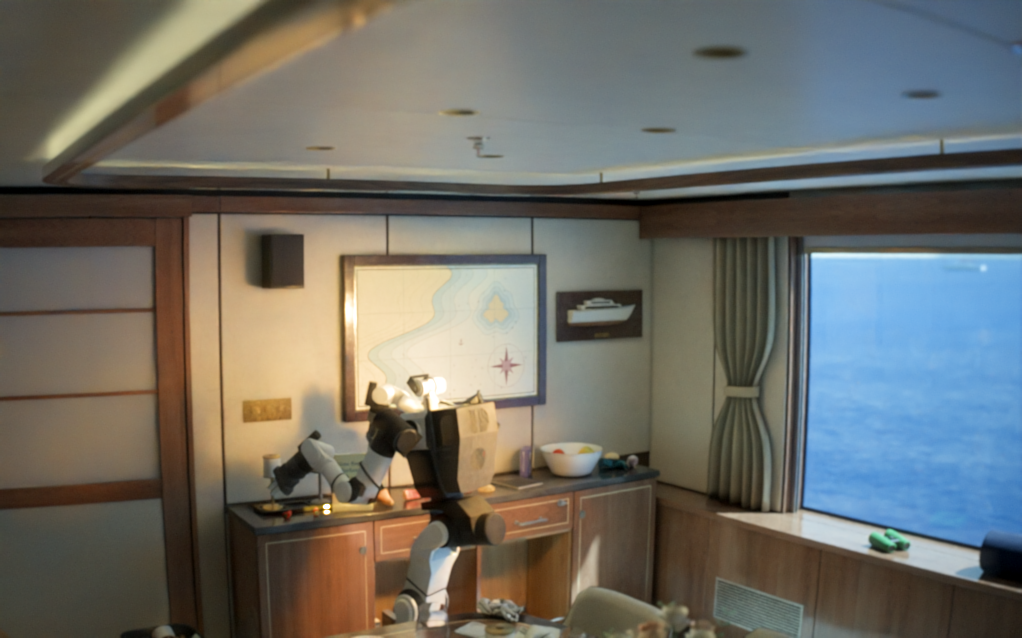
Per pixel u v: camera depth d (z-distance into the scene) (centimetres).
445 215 451.9
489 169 330.2
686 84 160.6
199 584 394.0
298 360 419.3
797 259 428.7
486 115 201.5
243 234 406.3
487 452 343.6
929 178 332.1
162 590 388.0
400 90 170.0
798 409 428.9
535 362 474.1
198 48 113.7
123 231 377.6
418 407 394.2
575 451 479.4
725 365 457.1
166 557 388.2
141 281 383.0
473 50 136.2
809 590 388.3
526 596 478.5
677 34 123.3
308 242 420.1
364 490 335.8
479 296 458.3
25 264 360.8
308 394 421.8
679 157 284.0
